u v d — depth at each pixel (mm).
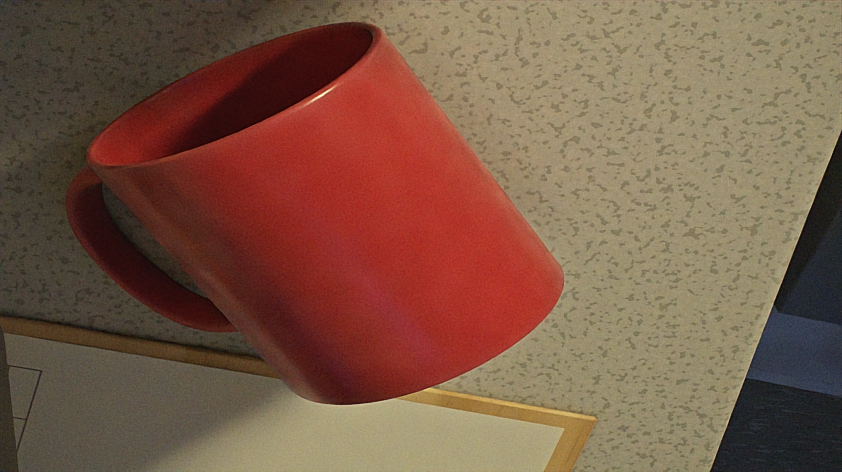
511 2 476
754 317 531
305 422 548
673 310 529
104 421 547
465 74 487
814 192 508
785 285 1283
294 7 476
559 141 498
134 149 470
